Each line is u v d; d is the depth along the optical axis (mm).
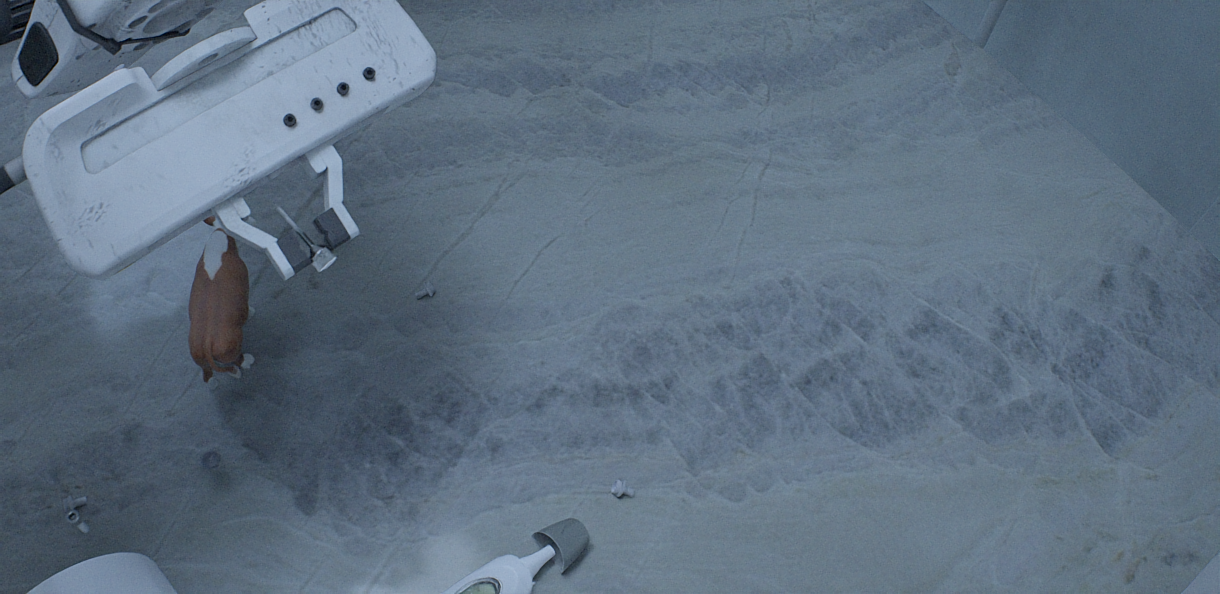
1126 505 670
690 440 669
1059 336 765
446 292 724
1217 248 1270
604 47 925
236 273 637
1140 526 660
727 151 853
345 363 675
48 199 362
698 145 853
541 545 605
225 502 599
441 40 906
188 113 396
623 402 682
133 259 396
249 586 567
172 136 390
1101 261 825
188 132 393
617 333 718
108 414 626
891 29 1003
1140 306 797
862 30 995
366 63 430
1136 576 634
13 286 679
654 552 614
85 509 581
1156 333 780
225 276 628
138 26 392
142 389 641
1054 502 667
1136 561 642
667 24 959
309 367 670
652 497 639
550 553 589
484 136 831
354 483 620
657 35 946
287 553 584
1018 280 798
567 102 870
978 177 873
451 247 751
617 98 880
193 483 604
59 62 394
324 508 606
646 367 703
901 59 971
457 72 880
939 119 918
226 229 410
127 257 382
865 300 765
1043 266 812
